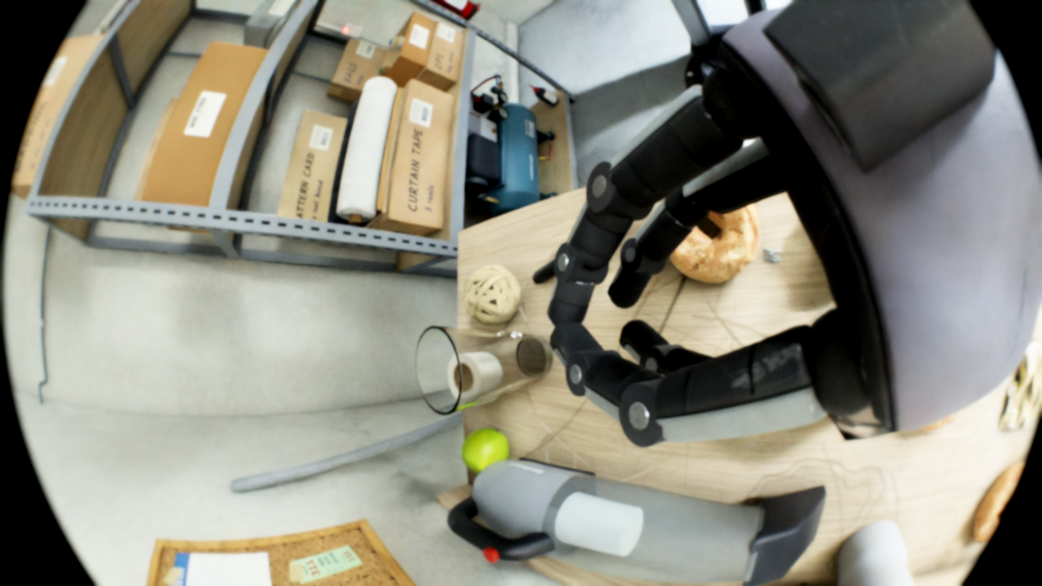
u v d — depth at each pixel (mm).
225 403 578
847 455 128
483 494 287
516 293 374
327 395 855
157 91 320
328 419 757
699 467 226
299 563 187
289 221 494
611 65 1261
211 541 135
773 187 71
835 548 100
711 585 171
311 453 517
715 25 741
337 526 286
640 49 1141
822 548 111
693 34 751
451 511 266
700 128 55
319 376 845
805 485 149
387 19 1048
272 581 138
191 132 316
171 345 461
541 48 1620
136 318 363
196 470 268
